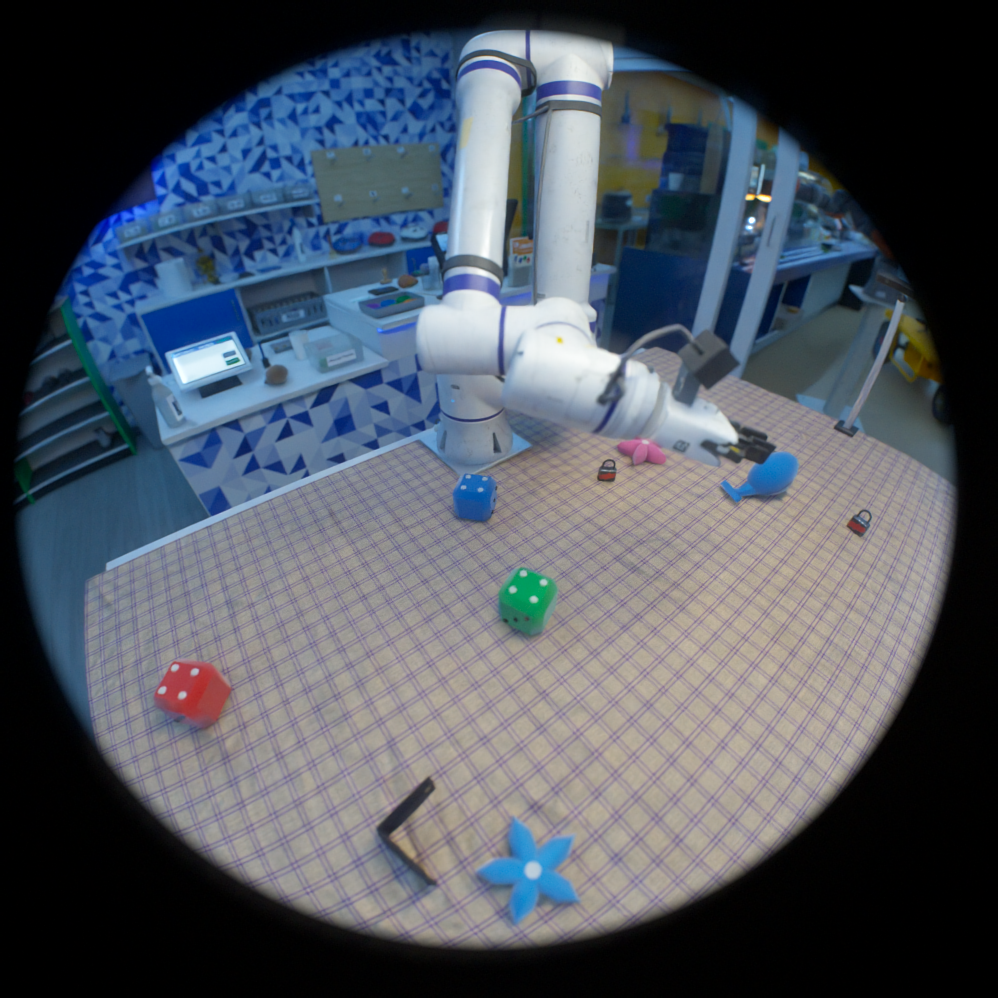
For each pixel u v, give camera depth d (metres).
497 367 0.575
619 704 0.562
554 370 0.446
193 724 0.523
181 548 0.817
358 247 2.858
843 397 2.494
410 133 2.827
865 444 1.028
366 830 0.449
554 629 0.659
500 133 0.573
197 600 0.715
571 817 0.457
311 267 2.660
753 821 0.427
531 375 0.447
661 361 1.444
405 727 0.548
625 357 0.419
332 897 0.386
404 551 0.797
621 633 0.649
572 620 0.671
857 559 0.730
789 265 2.346
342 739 0.535
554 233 0.719
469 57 0.560
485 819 0.459
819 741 0.490
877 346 3.396
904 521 0.798
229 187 2.335
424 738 0.537
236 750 0.518
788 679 0.567
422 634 0.660
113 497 2.206
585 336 0.508
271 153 2.370
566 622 0.668
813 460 0.978
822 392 2.909
